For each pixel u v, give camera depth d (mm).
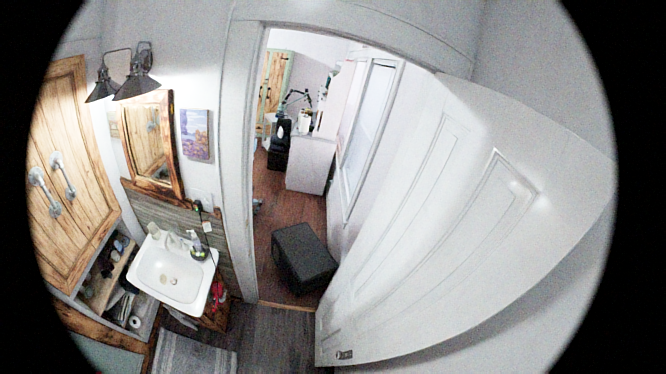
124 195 781
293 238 1843
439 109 492
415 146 621
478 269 266
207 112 580
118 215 689
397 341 418
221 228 908
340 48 3714
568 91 124
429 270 425
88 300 346
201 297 745
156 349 723
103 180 550
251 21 416
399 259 584
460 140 406
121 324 509
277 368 1052
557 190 125
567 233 94
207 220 879
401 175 694
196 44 442
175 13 349
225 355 1001
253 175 3158
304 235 1905
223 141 641
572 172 97
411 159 638
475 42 414
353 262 998
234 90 542
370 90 1802
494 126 280
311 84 4212
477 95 327
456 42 433
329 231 2429
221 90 537
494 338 212
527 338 126
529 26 171
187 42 430
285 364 1103
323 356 1010
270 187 3021
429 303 380
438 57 467
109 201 607
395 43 459
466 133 387
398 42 456
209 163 707
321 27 452
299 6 399
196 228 923
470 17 359
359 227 1464
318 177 2950
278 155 3223
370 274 770
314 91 4309
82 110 317
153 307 957
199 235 958
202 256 916
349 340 735
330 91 2274
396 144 1094
